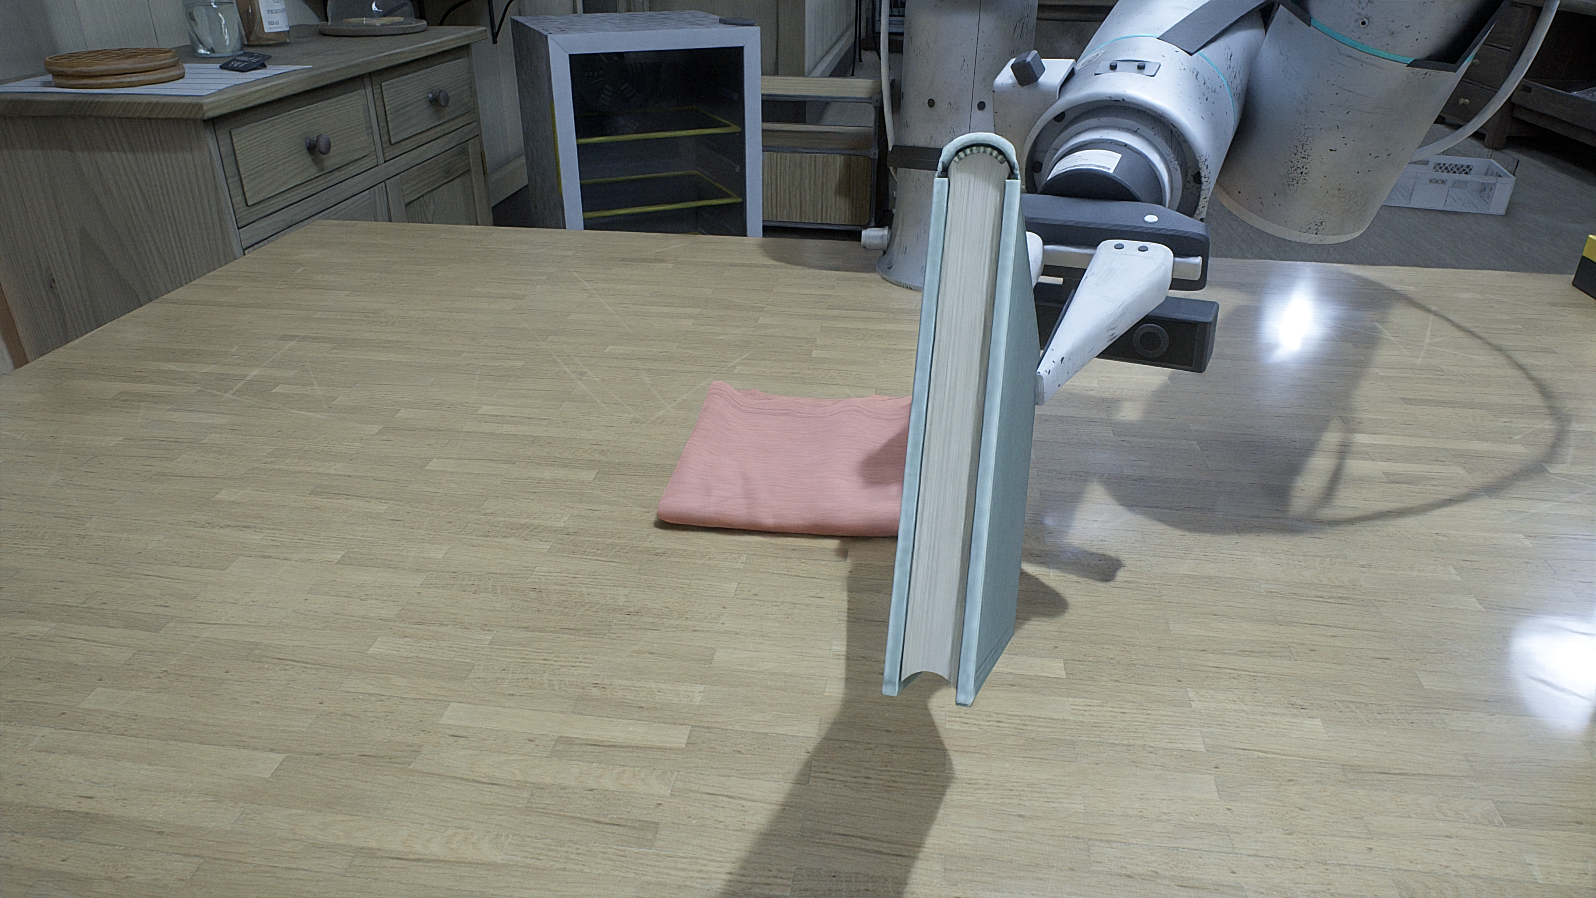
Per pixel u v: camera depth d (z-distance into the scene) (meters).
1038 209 0.501
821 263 1.127
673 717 0.496
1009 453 0.291
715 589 0.589
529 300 1.017
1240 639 0.551
